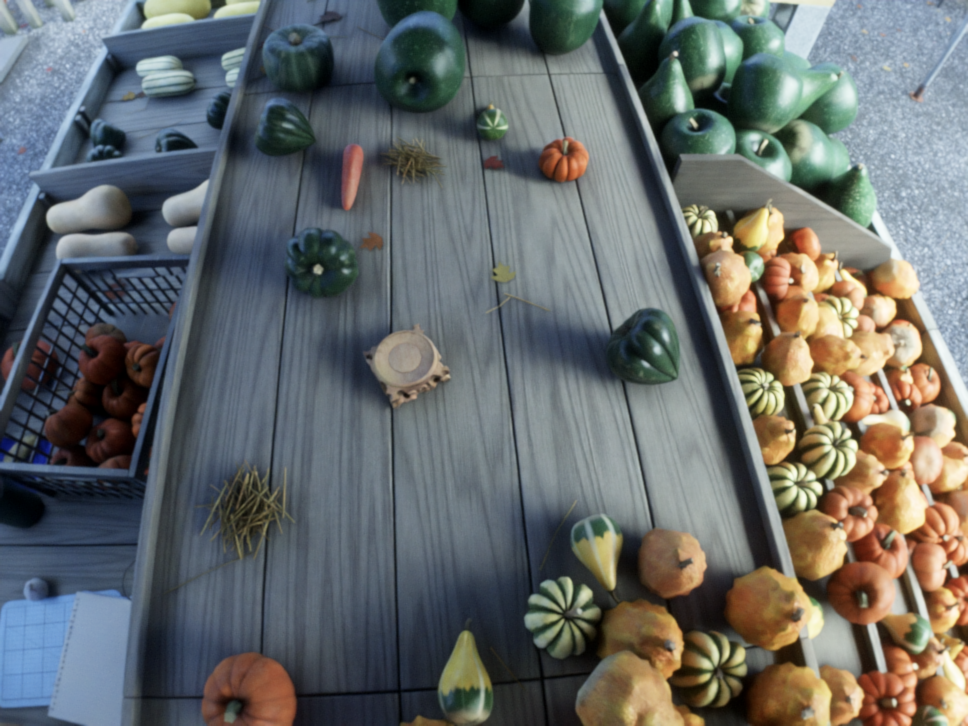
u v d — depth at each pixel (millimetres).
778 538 725
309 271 872
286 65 1117
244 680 580
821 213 1191
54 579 1042
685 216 1085
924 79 3013
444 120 1148
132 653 642
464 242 990
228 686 577
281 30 1148
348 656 673
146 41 1797
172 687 645
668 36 1207
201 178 1528
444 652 678
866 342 1115
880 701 683
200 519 751
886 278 1286
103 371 1121
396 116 1154
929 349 1270
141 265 1158
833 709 661
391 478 787
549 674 666
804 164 1261
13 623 991
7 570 1044
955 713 711
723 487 783
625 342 789
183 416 825
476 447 810
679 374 869
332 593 710
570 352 886
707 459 803
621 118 1160
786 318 1009
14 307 1360
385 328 903
